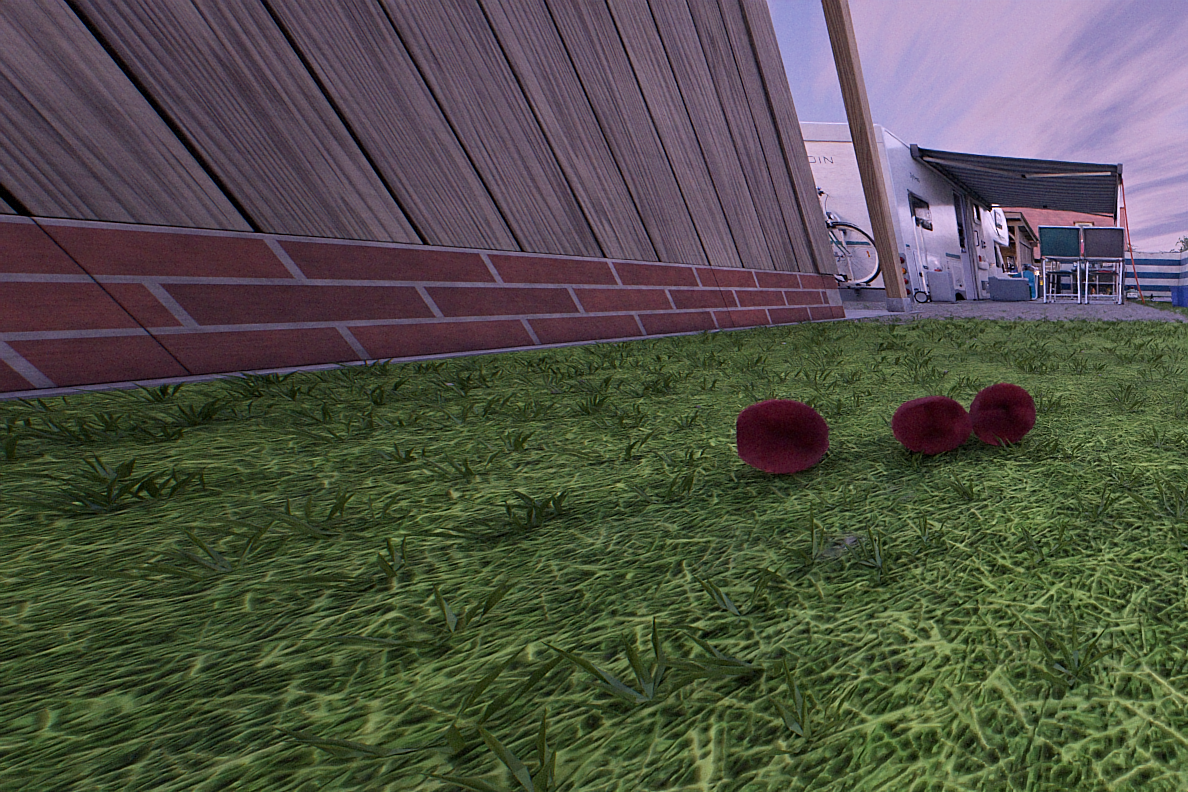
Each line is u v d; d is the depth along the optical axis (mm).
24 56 476
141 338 534
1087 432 412
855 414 457
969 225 7073
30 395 460
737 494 276
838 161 4409
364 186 694
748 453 284
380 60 709
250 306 602
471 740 124
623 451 344
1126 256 10116
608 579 194
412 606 175
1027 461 338
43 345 485
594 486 283
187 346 561
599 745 124
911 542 226
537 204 906
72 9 503
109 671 144
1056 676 149
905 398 529
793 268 1649
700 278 1270
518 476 296
